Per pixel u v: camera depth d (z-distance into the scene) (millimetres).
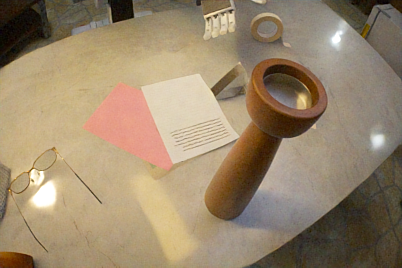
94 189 452
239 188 355
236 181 346
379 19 1111
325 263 1143
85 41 672
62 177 452
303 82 251
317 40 834
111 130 525
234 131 559
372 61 845
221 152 533
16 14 1342
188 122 561
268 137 271
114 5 965
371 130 634
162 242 419
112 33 702
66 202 427
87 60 630
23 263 302
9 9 1355
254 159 302
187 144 531
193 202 468
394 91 770
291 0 992
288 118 212
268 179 513
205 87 618
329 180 529
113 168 481
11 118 501
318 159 556
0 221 366
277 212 476
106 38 687
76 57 632
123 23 735
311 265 1135
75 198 435
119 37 695
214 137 549
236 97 621
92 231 408
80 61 625
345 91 703
